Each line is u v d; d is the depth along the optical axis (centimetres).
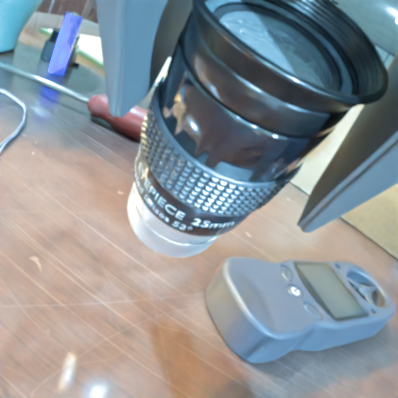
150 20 5.9
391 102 5.1
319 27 6.8
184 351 12.9
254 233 23.1
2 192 15.8
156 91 7.3
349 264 20.5
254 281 15.1
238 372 13.0
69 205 17.3
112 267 15.1
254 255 20.8
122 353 11.7
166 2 6.0
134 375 11.2
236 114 5.5
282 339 12.9
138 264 16.0
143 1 5.3
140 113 26.7
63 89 27.0
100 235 16.5
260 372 13.4
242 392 12.3
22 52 35.7
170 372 11.8
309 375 14.3
